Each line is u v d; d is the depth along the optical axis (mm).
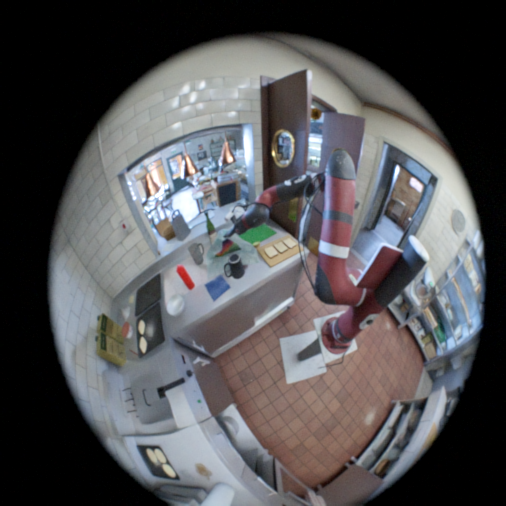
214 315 720
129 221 466
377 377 986
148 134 222
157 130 246
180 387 414
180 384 388
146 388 352
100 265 379
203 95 231
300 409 959
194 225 934
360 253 2251
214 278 751
